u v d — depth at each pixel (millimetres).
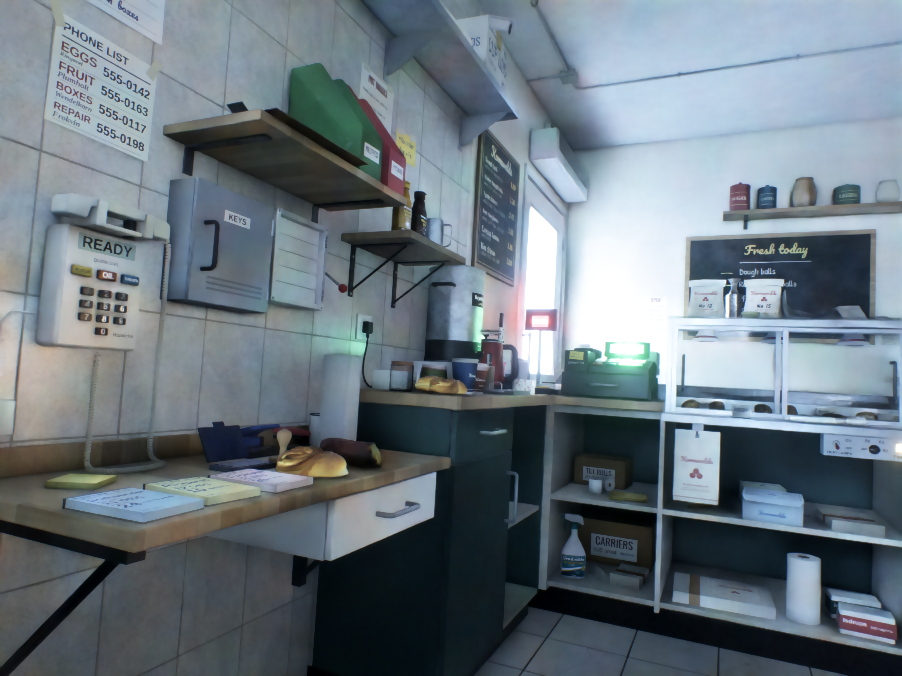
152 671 1300
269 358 1610
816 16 2829
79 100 1118
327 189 1604
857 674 2129
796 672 2142
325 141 1327
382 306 2135
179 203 1289
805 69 3290
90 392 1157
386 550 1711
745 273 4033
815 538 2720
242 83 1496
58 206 1017
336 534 1142
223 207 1337
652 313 4267
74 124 1111
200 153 1382
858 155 3833
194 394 1385
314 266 1725
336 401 1551
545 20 2981
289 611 1712
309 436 1649
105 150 1172
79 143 1125
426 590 1651
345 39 1889
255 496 971
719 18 2886
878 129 3800
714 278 4109
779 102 3676
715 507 2490
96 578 817
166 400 1315
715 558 2878
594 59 3311
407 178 2277
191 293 1263
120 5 1188
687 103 3756
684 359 2454
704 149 4216
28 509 829
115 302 1131
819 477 2733
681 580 2527
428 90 2416
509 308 3391
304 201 1726
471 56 2257
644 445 3052
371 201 1672
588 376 2558
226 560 1488
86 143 1137
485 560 1886
